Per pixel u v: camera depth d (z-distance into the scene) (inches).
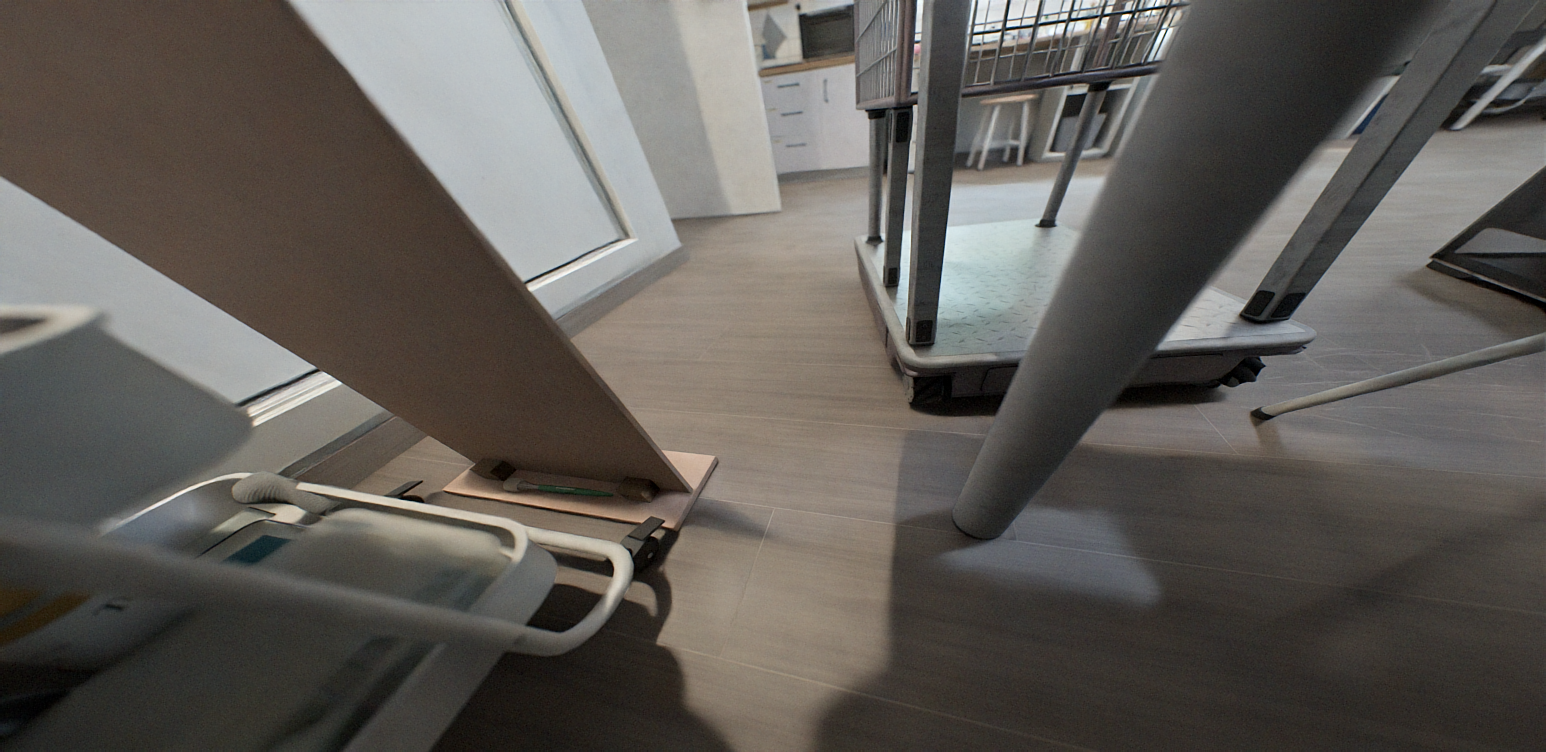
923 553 17.61
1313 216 18.18
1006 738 12.30
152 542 14.82
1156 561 16.26
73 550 4.55
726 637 15.58
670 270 57.16
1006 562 16.88
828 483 21.50
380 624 7.45
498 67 32.83
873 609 15.87
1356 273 34.92
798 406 27.47
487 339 13.03
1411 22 4.15
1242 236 6.12
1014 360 20.93
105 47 7.49
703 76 67.34
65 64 7.96
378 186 8.84
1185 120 5.28
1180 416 22.86
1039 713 12.71
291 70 7.12
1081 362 8.56
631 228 48.65
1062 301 8.19
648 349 37.20
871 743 12.54
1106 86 30.08
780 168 117.03
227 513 16.40
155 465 5.69
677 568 18.26
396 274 11.25
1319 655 13.18
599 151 42.38
